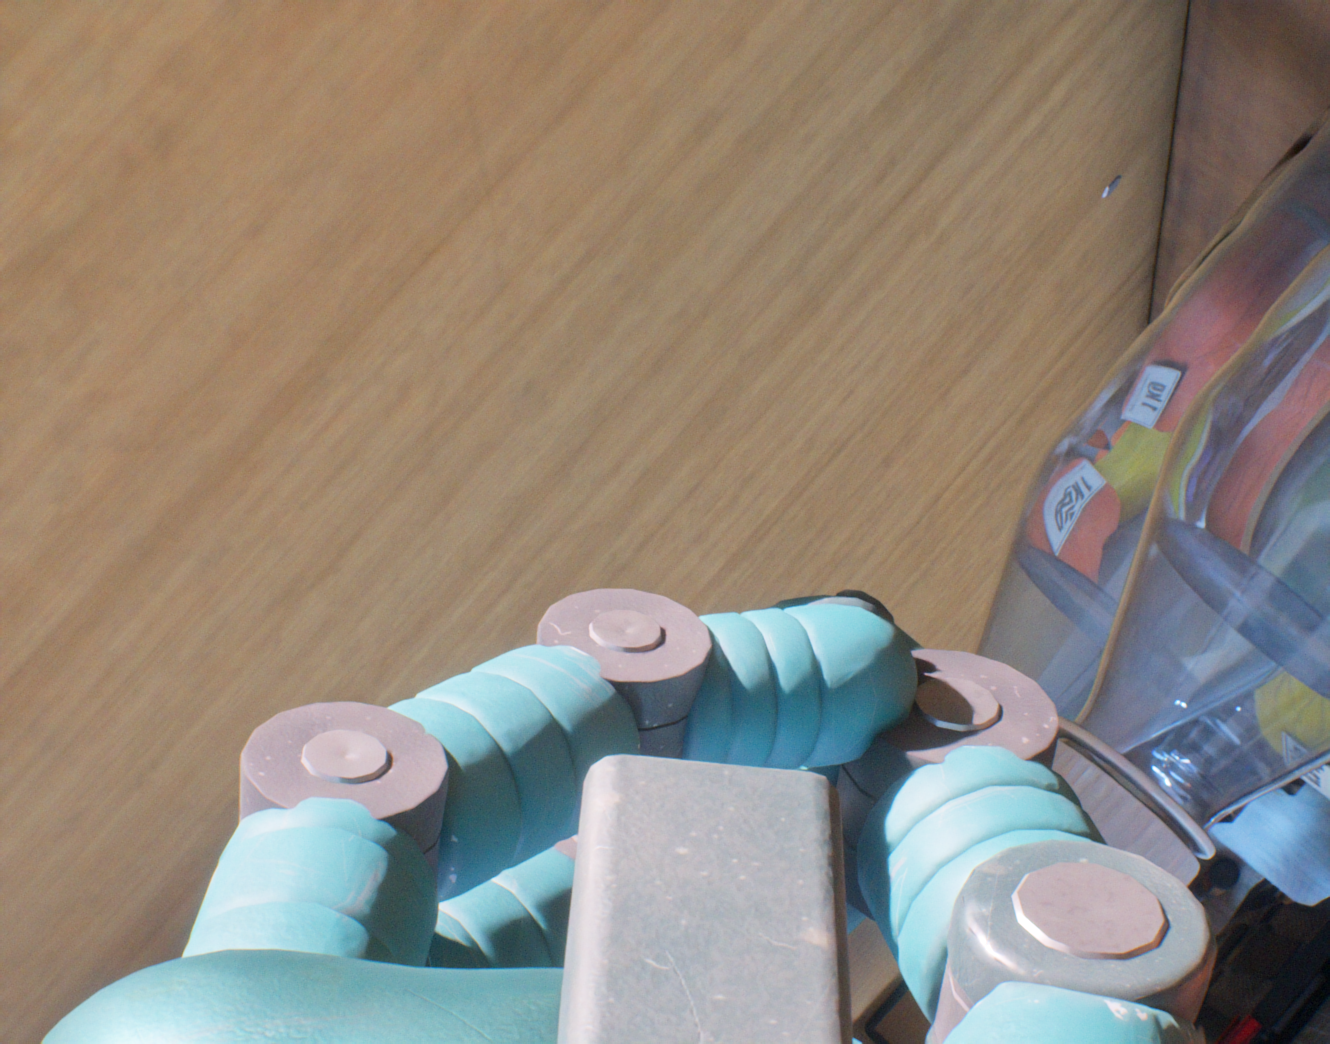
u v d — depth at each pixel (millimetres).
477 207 424
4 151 307
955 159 620
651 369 548
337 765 231
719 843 148
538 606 596
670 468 606
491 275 448
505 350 476
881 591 896
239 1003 165
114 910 510
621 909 142
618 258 490
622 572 632
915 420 766
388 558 500
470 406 481
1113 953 234
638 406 557
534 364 492
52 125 311
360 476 462
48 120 310
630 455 575
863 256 614
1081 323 861
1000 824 251
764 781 153
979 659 276
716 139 488
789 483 700
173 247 354
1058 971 232
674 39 441
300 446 432
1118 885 242
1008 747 263
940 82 571
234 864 222
